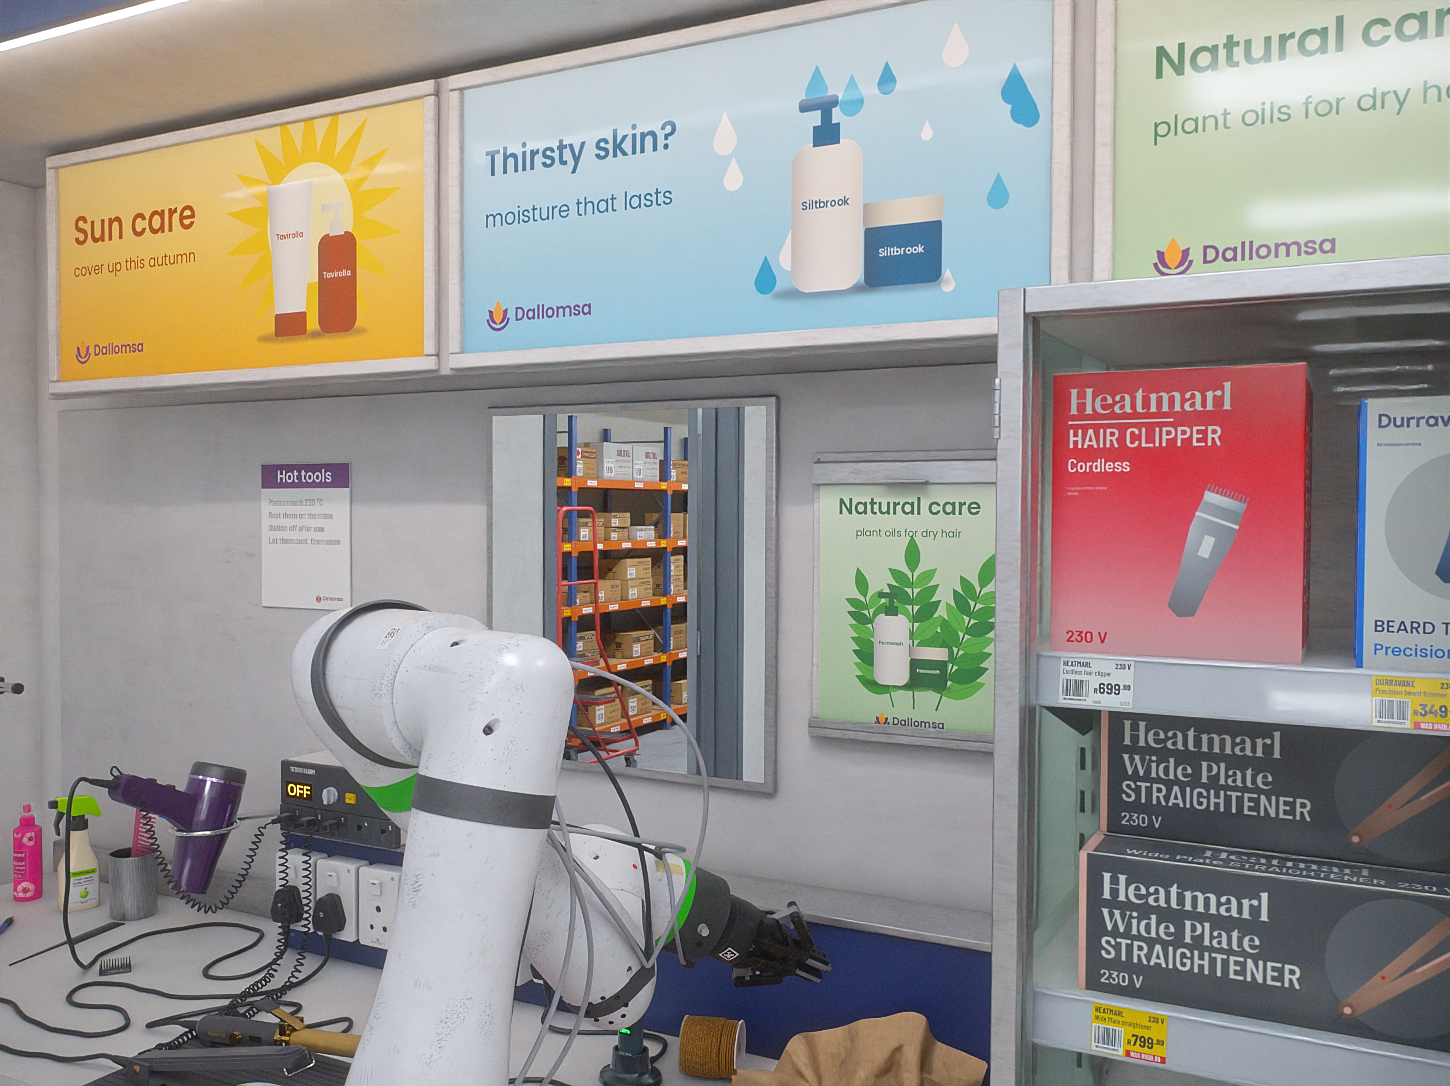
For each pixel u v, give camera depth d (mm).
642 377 1846
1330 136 1270
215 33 1674
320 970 1911
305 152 1928
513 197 1746
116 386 2129
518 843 908
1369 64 1252
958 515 1605
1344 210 1265
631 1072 1544
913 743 1629
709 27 1586
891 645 1651
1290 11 1284
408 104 1830
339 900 1926
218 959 1971
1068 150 1383
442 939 885
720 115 1592
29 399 2491
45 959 1983
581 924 1207
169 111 2003
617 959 1238
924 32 1465
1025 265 1416
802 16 1526
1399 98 1240
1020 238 1418
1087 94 1384
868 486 1661
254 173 1980
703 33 1590
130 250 2120
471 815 894
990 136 1432
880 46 1491
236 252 2002
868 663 1667
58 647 2491
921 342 1479
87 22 1617
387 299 1857
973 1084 1484
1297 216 1285
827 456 1693
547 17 1615
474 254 1780
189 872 1977
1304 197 1282
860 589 1670
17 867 2271
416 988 881
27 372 2486
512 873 906
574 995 1243
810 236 1538
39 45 1720
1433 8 1225
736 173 1584
